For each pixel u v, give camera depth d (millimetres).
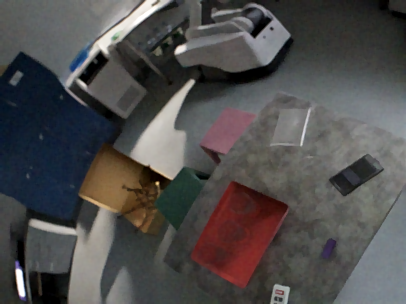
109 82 862
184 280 1143
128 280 1139
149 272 1147
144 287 1136
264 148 754
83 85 581
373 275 1149
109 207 1014
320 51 1322
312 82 1285
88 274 1139
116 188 1036
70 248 1106
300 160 748
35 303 597
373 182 738
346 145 754
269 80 1292
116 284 1135
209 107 1274
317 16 1384
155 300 1127
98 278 1137
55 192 818
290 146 754
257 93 1280
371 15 1381
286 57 1318
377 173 732
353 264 708
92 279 1135
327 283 702
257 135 761
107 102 982
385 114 1253
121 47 793
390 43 1332
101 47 405
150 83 1332
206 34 938
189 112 1273
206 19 862
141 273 1146
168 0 559
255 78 1297
